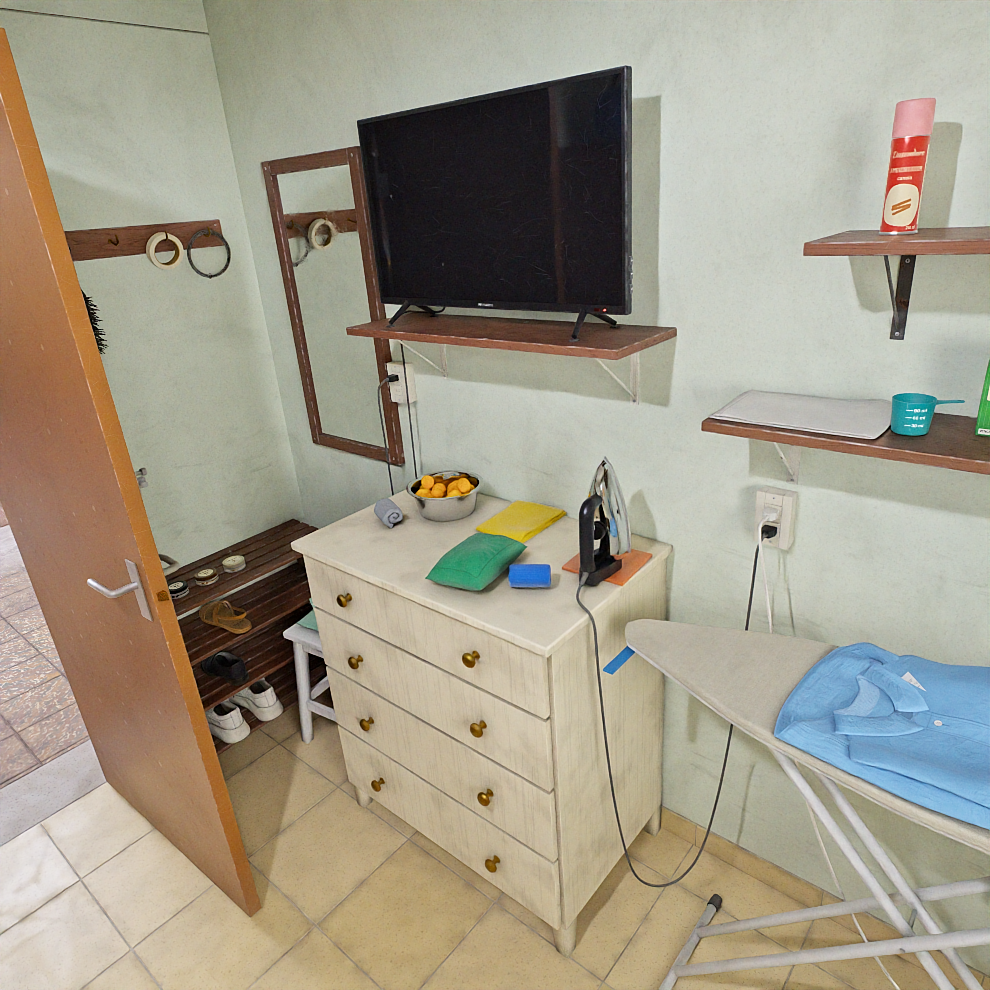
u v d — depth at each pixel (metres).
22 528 1.885
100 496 1.438
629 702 1.661
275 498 2.619
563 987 1.622
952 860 1.467
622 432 1.638
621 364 1.577
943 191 1.095
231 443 2.438
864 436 1.113
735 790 1.786
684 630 1.388
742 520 1.514
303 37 1.868
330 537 1.809
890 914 1.207
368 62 1.753
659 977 1.627
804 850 1.709
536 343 1.412
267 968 1.714
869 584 1.382
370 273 1.968
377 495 2.366
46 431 1.504
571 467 1.774
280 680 2.642
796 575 1.476
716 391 1.452
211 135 2.180
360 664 1.809
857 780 1.017
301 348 2.310
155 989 1.687
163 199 2.110
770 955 1.406
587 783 1.573
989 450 1.029
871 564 1.366
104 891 1.948
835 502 1.370
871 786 1.005
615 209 1.304
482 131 1.434
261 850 2.035
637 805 1.829
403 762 1.839
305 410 2.474
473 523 1.823
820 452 1.356
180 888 1.939
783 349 1.335
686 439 1.535
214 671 2.380
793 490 1.417
